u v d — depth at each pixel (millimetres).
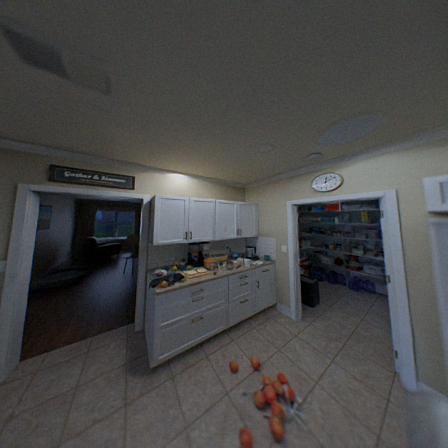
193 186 2147
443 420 413
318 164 1634
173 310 1271
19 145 1229
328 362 1277
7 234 1183
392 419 915
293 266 1848
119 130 1050
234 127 1006
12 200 1210
